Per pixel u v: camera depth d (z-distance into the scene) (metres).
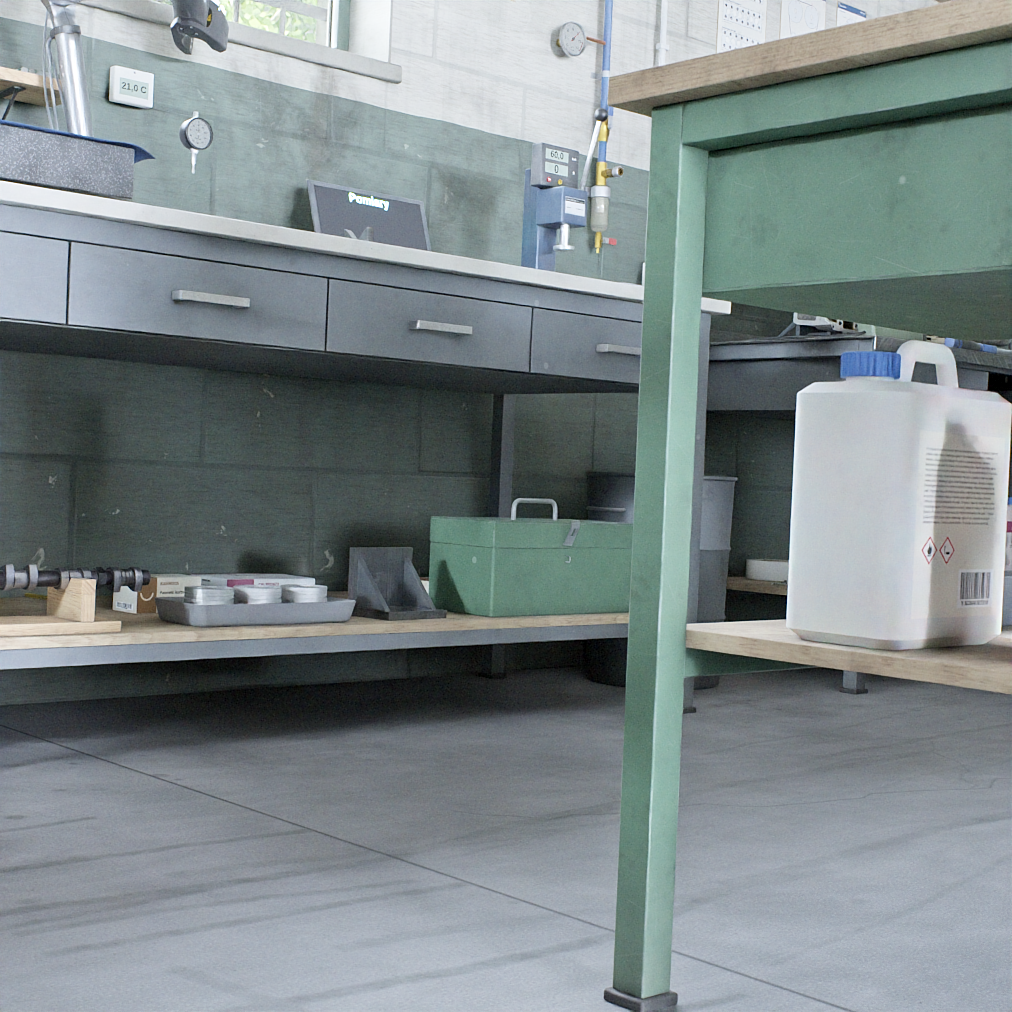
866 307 1.565
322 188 3.517
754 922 1.816
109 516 3.294
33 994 1.467
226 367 3.298
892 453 1.375
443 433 3.886
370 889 1.886
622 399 4.303
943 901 1.947
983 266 1.282
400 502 3.806
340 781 2.533
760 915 1.847
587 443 4.222
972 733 3.344
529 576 3.180
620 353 3.271
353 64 3.631
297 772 2.592
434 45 3.816
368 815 2.292
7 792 2.341
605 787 2.579
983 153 1.283
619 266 4.273
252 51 3.475
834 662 1.383
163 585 2.919
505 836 2.196
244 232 2.618
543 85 4.058
